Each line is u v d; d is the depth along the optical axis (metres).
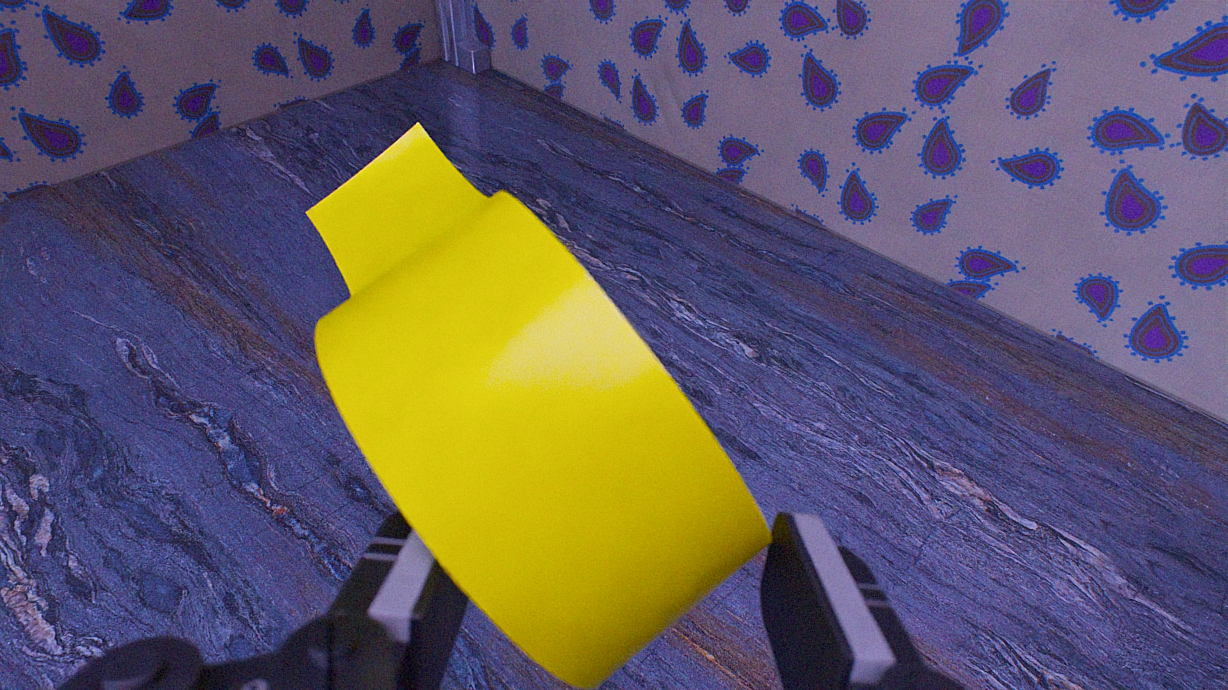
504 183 0.837
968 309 0.738
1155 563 0.531
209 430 0.545
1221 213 0.563
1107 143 0.589
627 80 0.902
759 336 0.679
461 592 0.108
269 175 0.807
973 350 0.691
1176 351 0.642
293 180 0.804
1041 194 0.646
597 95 0.952
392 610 0.082
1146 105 0.558
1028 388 0.658
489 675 0.432
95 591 0.449
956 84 0.643
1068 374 0.677
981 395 0.646
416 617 0.082
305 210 0.764
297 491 0.513
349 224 0.175
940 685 0.077
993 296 0.731
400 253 0.158
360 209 0.176
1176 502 0.575
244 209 0.756
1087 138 0.597
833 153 0.764
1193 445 0.624
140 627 0.435
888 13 0.648
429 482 0.087
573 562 0.090
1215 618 0.502
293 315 0.645
